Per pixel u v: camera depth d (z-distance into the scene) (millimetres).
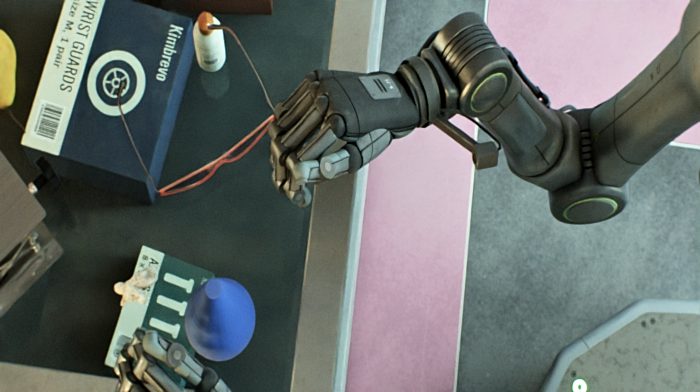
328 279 1747
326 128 1619
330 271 1750
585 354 2442
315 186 1782
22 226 1661
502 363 2705
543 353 2711
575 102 2859
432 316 2731
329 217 1770
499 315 2732
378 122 1646
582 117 1968
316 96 1645
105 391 1706
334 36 1840
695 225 2785
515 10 2917
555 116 1898
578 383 2425
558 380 2430
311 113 1632
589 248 2771
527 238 2777
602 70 2879
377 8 2670
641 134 1848
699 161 2824
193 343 1717
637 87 1850
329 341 1724
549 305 2738
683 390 2425
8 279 1744
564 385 2426
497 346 2715
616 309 2736
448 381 2695
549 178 1922
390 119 1657
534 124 1841
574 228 2783
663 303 2471
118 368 1619
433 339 2718
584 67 2881
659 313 2463
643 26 2907
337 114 1625
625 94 1874
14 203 1669
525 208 2794
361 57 1832
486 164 1671
